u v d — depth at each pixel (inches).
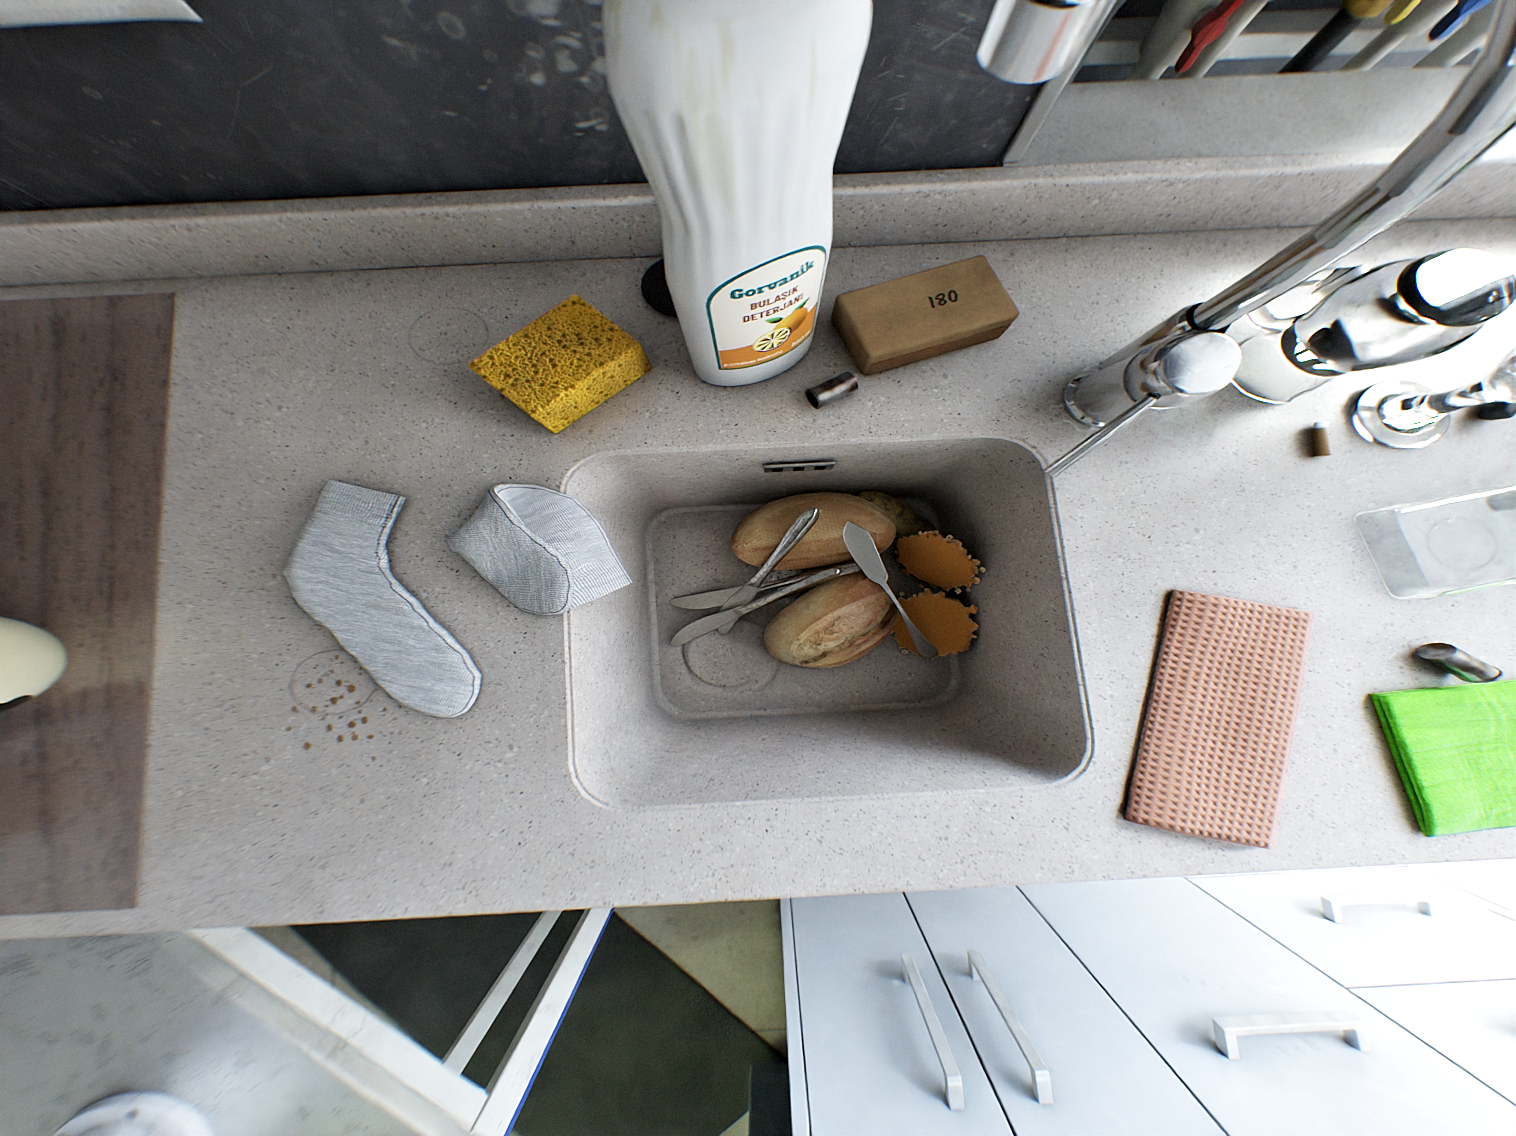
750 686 18.37
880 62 9.05
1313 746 11.68
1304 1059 19.61
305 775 11.61
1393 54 16.88
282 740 11.71
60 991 13.85
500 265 13.19
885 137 10.59
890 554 18.97
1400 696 11.54
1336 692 11.83
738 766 13.63
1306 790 11.56
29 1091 13.55
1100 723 11.73
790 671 18.43
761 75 5.16
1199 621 11.74
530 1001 42.93
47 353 12.85
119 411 12.66
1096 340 12.92
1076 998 22.94
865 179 11.32
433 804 11.53
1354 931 26.21
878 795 11.59
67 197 11.07
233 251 12.23
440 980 43.13
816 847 11.41
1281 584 12.15
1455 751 11.45
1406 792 11.52
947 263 13.19
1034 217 12.43
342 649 11.97
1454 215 13.13
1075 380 12.56
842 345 12.91
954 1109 18.41
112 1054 13.66
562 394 11.32
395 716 11.78
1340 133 14.89
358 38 8.26
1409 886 29.57
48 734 11.69
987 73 9.35
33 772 11.58
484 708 11.80
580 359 11.41
